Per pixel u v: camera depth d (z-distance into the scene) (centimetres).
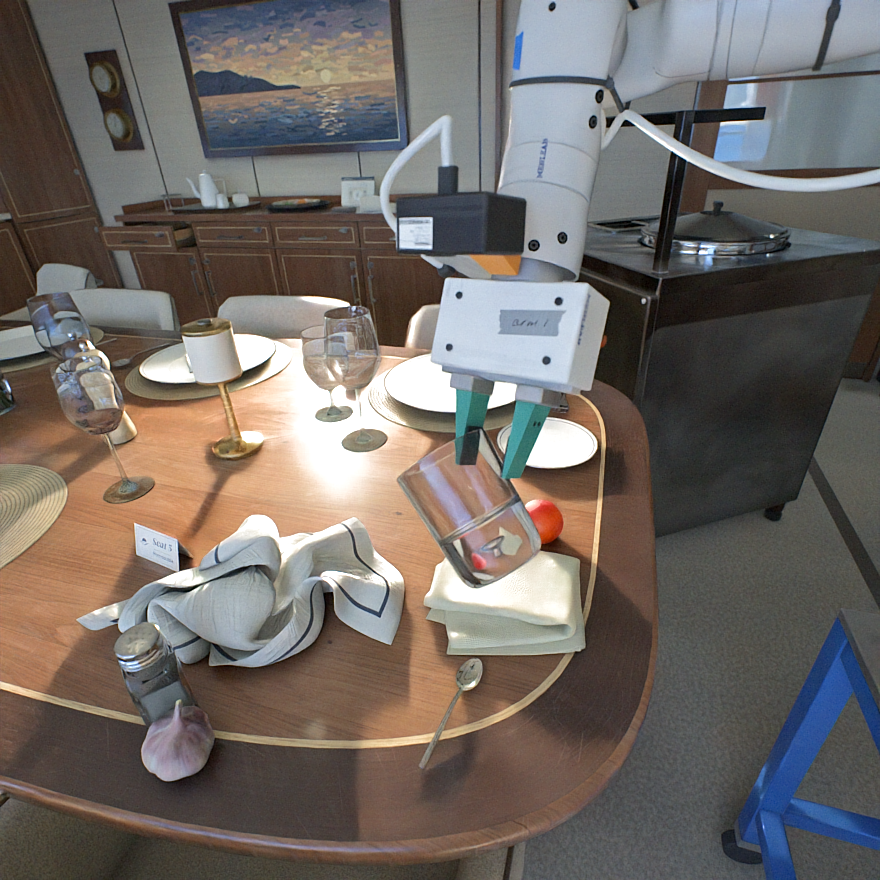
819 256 127.0
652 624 55.1
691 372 133.8
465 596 57.2
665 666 133.9
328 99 284.3
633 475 78.7
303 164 307.8
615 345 135.4
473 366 39.1
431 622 56.6
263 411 103.1
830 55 32.1
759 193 245.6
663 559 166.7
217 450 88.3
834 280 133.6
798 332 138.4
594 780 42.3
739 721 120.8
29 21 312.4
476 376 40.8
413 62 265.3
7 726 48.5
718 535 175.2
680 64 34.8
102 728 47.9
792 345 140.0
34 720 48.9
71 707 49.9
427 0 250.9
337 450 88.9
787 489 170.3
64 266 212.5
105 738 47.1
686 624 144.7
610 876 96.9
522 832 39.9
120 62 310.7
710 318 127.4
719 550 169.0
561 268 41.5
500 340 37.8
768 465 161.4
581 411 97.1
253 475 83.4
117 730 47.7
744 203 249.2
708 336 129.9
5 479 85.1
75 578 65.0
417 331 137.5
